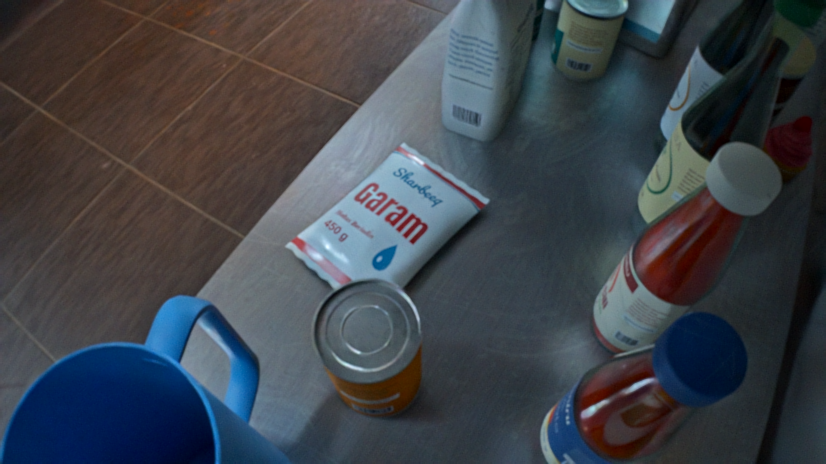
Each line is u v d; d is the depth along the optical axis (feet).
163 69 3.084
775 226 1.752
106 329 2.199
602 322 1.437
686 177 1.381
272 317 1.557
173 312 0.884
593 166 1.873
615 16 1.831
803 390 1.453
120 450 1.020
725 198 0.912
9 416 1.958
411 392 1.341
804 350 1.570
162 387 0.973
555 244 1.702
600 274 1.647
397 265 1.565
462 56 1.638
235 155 2.719
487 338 1.534
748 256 1.686
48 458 0.798
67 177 2.644
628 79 2.121
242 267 1.642
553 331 1.547
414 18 3.331
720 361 0.718
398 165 1.755
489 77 1.658
